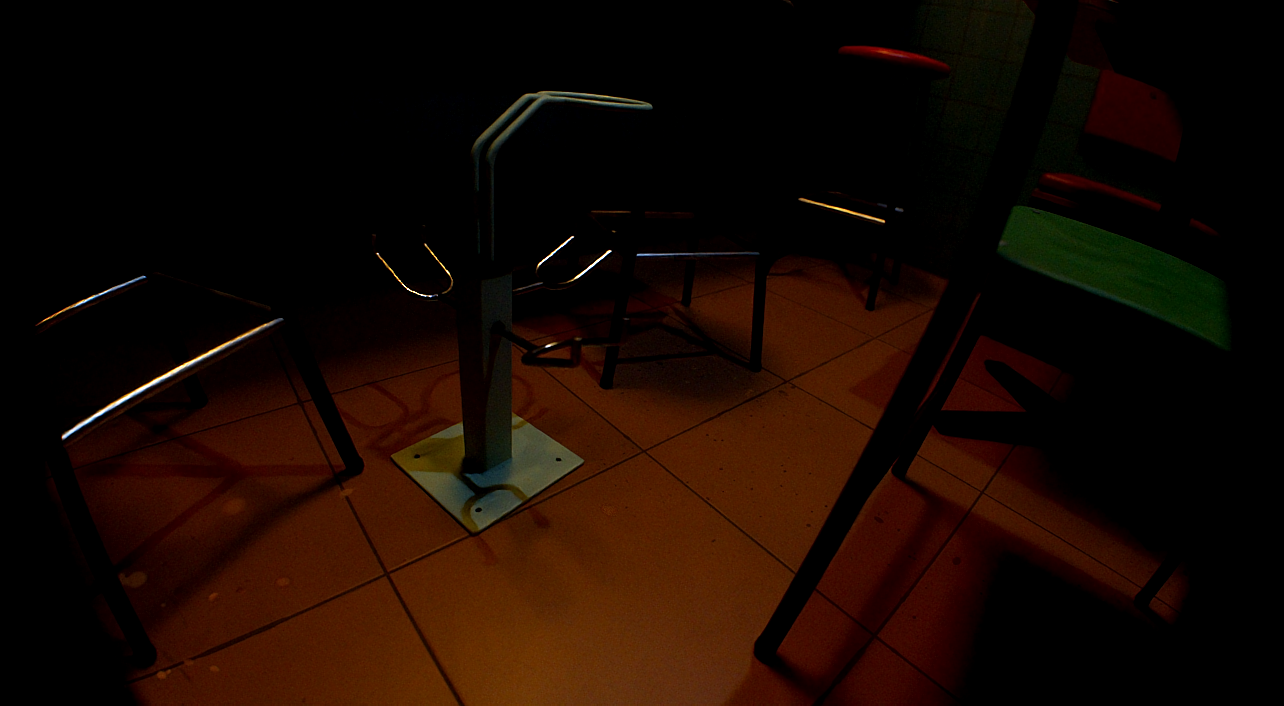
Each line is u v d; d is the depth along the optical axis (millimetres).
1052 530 756
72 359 827
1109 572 683
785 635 528
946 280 1853
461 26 1079
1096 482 860
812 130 2098
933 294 1688
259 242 517
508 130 545
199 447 701
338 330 1038
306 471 696
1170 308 297
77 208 755
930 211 1841
